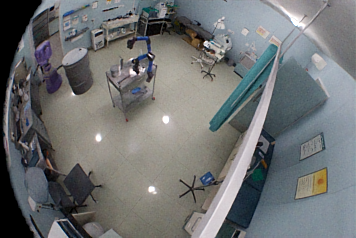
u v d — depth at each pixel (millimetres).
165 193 1888
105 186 1465
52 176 773
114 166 1697
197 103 3115
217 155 2665
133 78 1670
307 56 3233
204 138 2731
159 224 1574
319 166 1195
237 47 4286
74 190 866
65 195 676
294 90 1976
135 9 2747
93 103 1933
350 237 309
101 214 1197
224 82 4016
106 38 2541
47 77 1025
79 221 712
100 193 1363
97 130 1787
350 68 983
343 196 659
